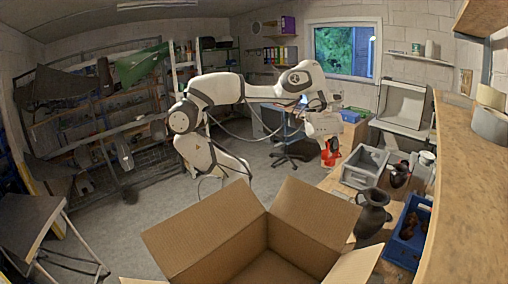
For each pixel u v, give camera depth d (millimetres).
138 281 276
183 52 2452
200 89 605
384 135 2560
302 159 2903
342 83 2835
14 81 781
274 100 755
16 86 826
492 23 219
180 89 2161
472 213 94
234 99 646
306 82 627
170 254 383
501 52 293
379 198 598
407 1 1655
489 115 193
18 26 638
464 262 62
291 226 506
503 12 125
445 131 251
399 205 756
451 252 74
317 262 477
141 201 2109
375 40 2260
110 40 2671
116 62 1586
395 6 1807
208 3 2770
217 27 4160
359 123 2219
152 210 1981
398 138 2400
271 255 614
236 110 5217
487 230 71
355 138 2252
